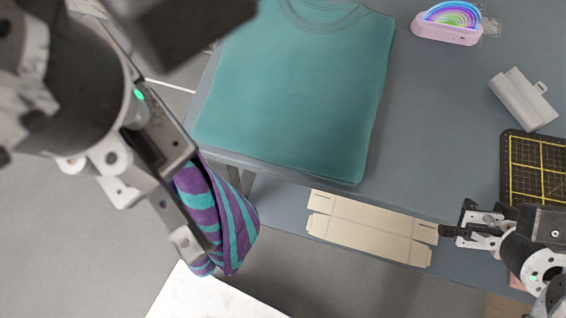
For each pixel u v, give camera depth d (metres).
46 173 1.449
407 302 1.325
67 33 0.128
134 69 0.193
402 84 0.700
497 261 1.148
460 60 0.723
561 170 0.645
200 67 1.642
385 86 0.697
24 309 1.279
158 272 1.333
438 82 0.704
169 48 0.083
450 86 0.702
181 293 0.866
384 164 0.642
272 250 1.373
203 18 0.082
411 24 0.742
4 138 0.113
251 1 0.088
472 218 0.453
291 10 0.712
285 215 1.176
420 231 1.170
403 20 0.753
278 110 0.633
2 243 1.352
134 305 1.293
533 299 1.112
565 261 0.383
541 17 0.766
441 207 0.618
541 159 0.651
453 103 0.689
